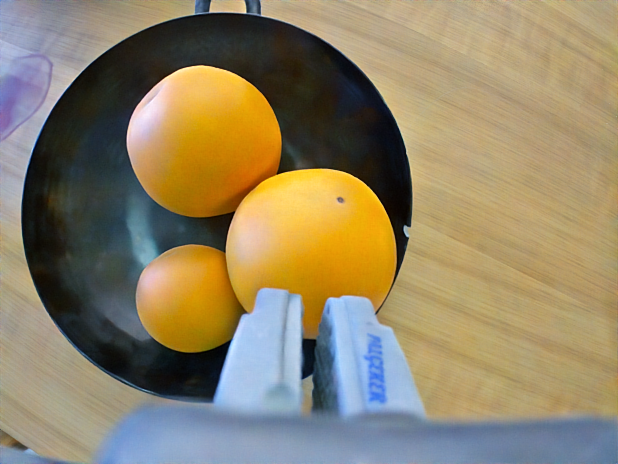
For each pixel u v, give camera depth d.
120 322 0.167
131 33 0.226
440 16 0.232
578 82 0.229
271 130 0.146
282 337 0.065
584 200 0.219
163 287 0.135
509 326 0.209
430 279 0.211
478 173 0.219
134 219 0.188
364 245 0.117
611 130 0.226
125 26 0.226
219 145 0.128
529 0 0.236
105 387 0.200
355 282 0.114
